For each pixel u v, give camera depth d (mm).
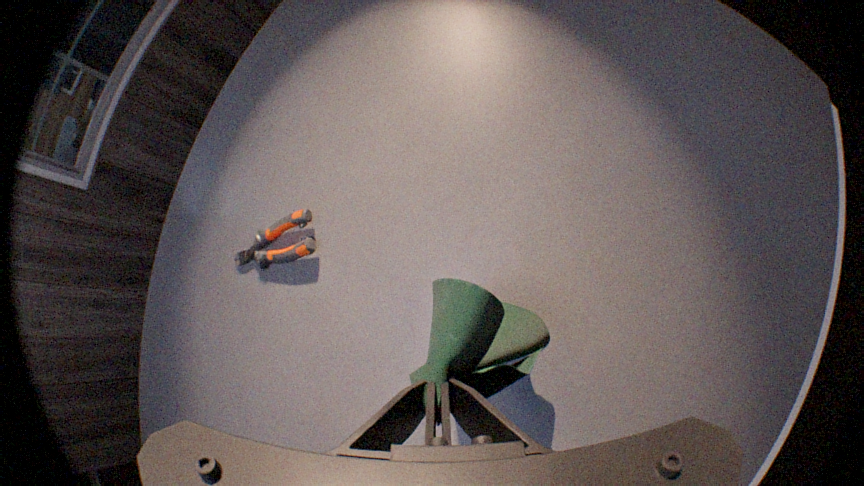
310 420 424
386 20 484
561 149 393
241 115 536
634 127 374
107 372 602
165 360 525
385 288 421
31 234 277
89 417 486
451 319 114
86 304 513
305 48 520
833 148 265
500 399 372
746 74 331
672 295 340
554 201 388
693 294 333
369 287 426
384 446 91
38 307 313
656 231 354
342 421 413
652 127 368
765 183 315
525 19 427
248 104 535
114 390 630
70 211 411
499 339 193
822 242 271
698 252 337
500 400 372
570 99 397
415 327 406
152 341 545
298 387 434
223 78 768
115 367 641
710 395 306
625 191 369
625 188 369
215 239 509
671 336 334
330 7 526
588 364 355
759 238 313
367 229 436
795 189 297
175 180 761
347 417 412
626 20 390
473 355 117
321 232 453
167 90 601
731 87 339
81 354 488
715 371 310
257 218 487
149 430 539
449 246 409
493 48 431
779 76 310
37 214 293
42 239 322
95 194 488
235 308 478
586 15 406
